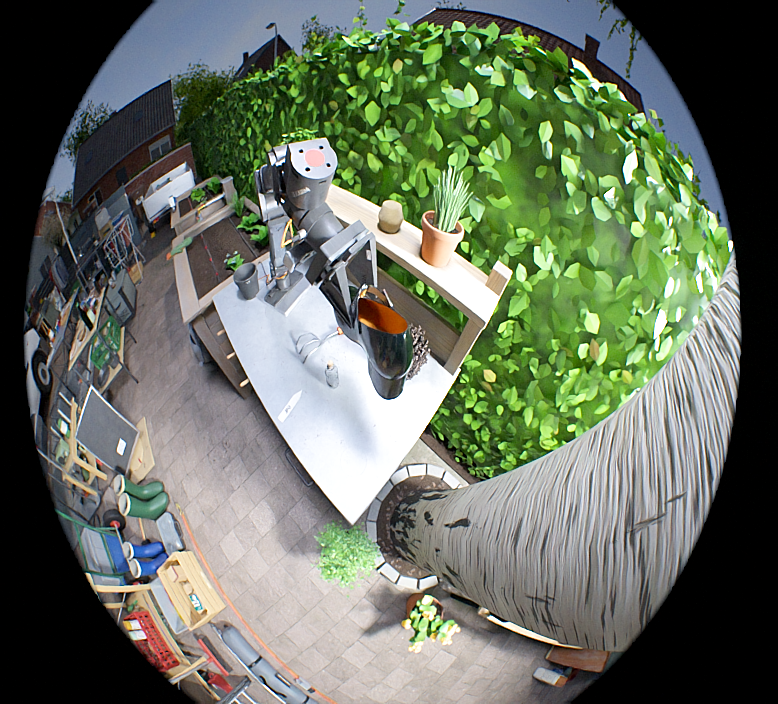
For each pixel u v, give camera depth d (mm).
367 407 617
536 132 324
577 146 261
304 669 415
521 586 125
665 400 54
